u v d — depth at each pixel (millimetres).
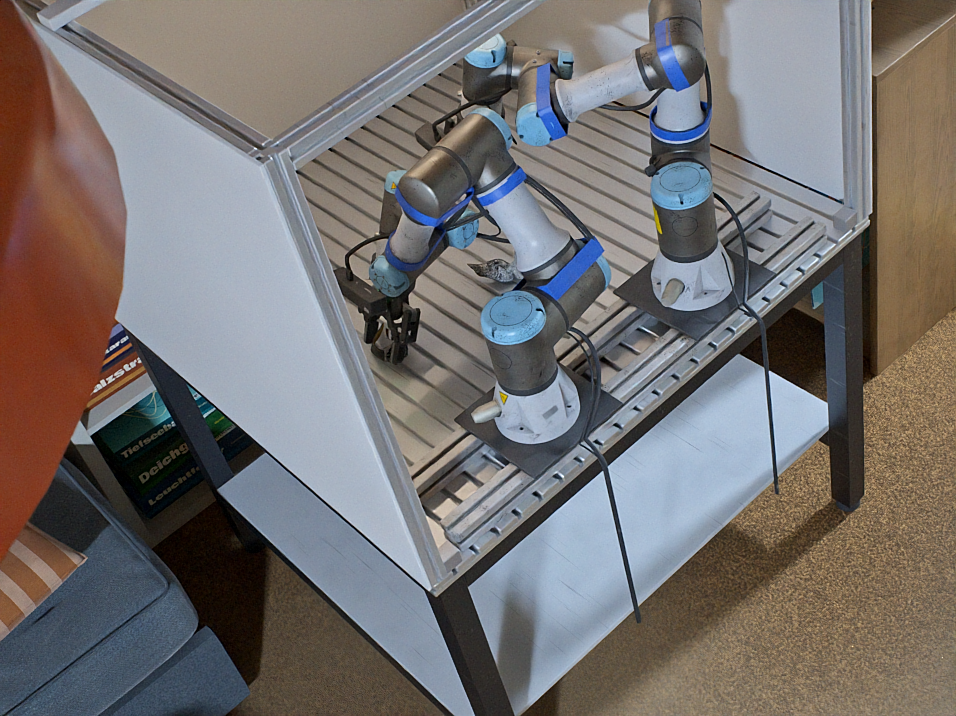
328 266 1491
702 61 1842
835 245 2204
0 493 264
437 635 2455
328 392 1672
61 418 282
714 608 2645
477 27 1478
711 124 2403
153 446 3047
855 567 2641
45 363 279
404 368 2223
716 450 2612
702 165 2036
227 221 1566
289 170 1397
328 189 2600
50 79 326
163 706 2539
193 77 2419
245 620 2873
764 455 2578
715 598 2661
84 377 291
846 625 2558
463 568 1915
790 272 2161
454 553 1887
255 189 1421
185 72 2404
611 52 2504
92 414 2839
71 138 318
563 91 1910
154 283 2046
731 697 2506
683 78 1853
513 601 2471
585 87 1900
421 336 2249
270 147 1391
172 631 2455
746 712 2478
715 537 2761
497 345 1865
